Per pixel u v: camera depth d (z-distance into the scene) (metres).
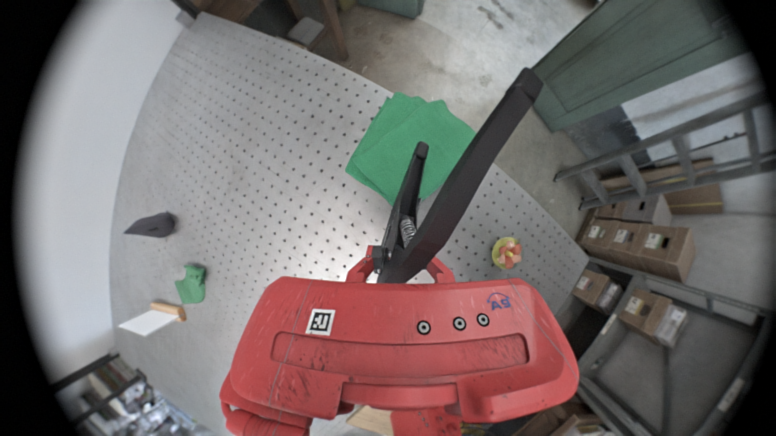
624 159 0.599
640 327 0.524
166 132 0.220
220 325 0.272
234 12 0.291
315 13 0.744
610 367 0.680
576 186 1.069
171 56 0.197
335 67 0.235
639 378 0.506
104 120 0.148
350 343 0.072
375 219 0.267
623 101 0.498
